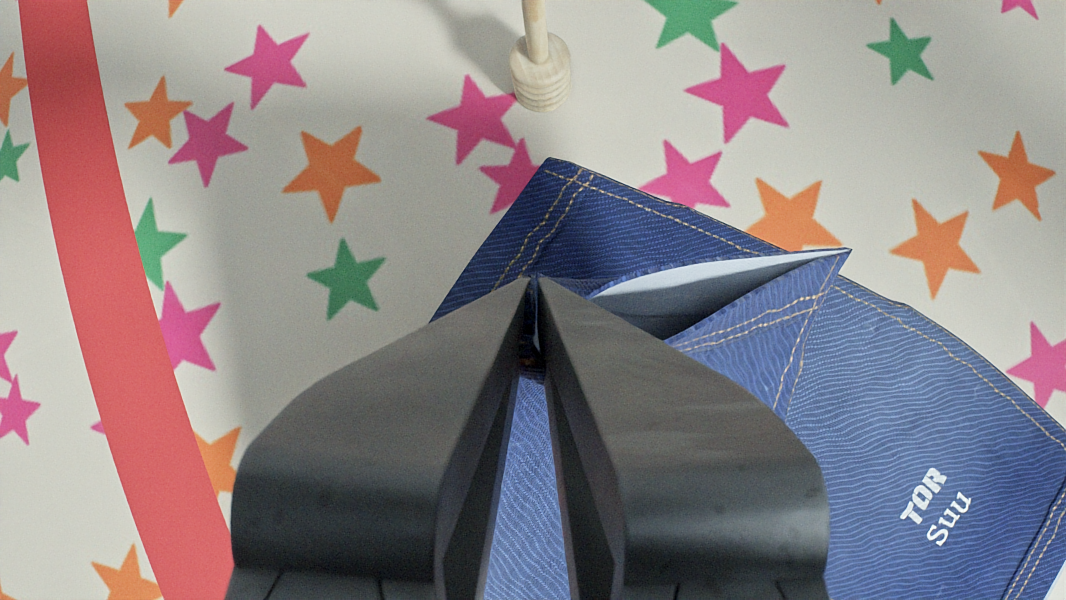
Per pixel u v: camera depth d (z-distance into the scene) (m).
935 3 0.288
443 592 0.077
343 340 0.281
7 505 0.278
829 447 0.262
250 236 0.288
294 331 0.282
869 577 0.251
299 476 0.072
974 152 0.279
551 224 0.279
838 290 0.272
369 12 0.298
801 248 0.277
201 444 0.278
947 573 0.255
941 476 0.260
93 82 0.302
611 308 0.171
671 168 0.283
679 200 0.282
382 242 0.285
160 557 0.272
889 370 0.266
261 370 0.281
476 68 0.293
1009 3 0.287
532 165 0.286
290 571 0.072
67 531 0.275
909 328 0.268
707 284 0.176
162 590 0.270
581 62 0.291
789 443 0.078
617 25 0.292
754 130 0.284
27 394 0.284
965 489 0.259
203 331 0.284
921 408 0.264
